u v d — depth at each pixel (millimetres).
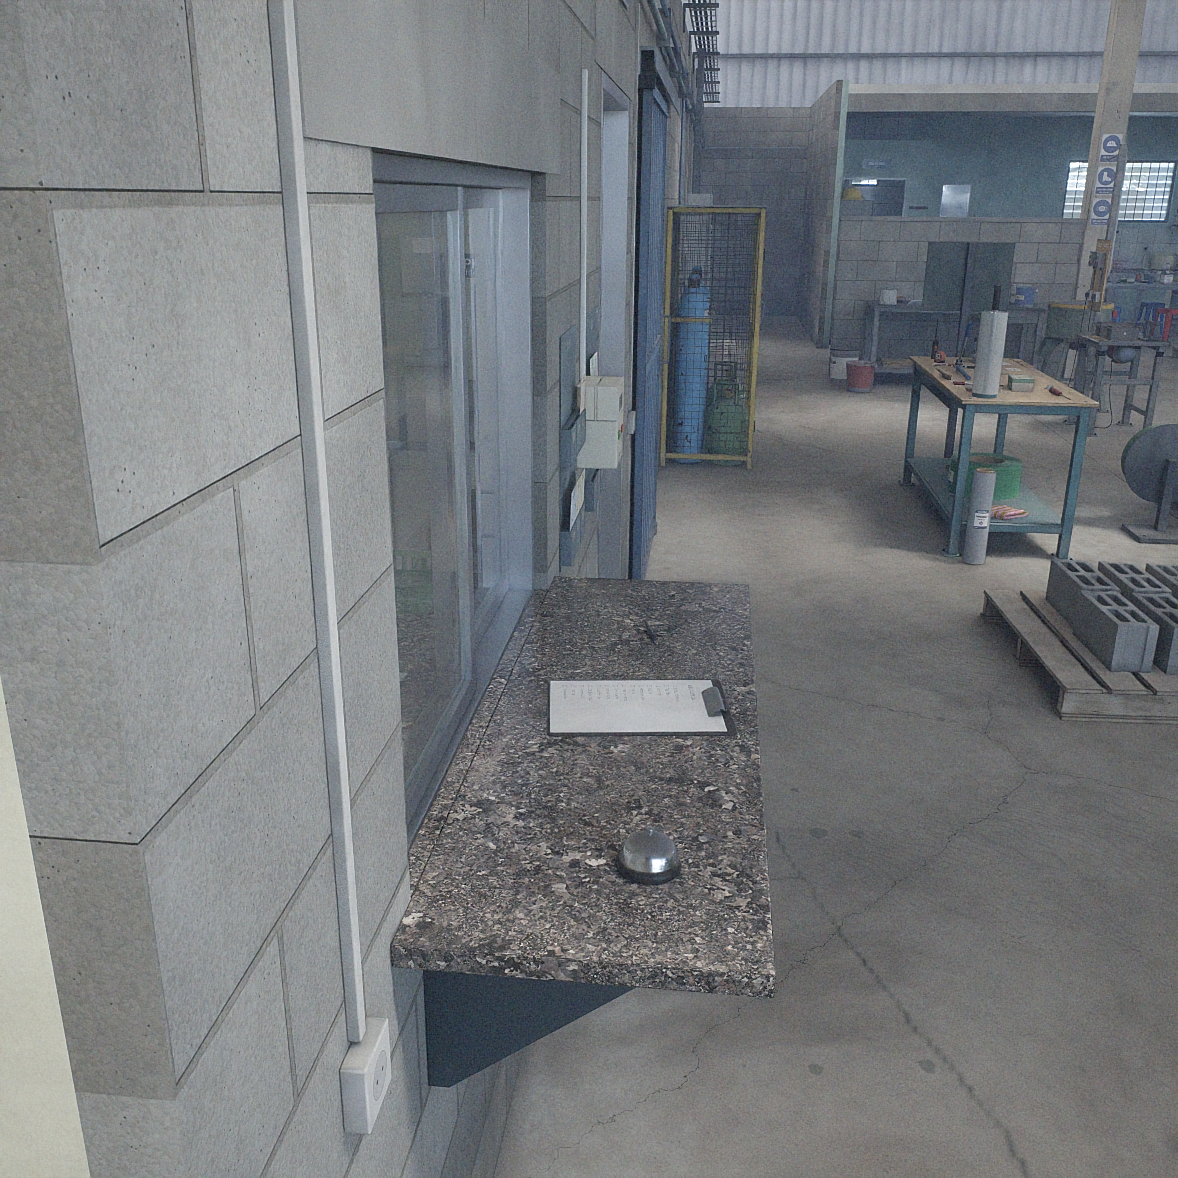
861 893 3078
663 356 7708
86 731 701
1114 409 10276
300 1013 1045
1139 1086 2414
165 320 731
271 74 883
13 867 743
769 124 17391
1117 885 3123
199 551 794
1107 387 11490
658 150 5363
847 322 11909
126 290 681
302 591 1001
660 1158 2224
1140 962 2808
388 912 1334
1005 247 7145
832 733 3999
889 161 15720
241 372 852
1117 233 17320
